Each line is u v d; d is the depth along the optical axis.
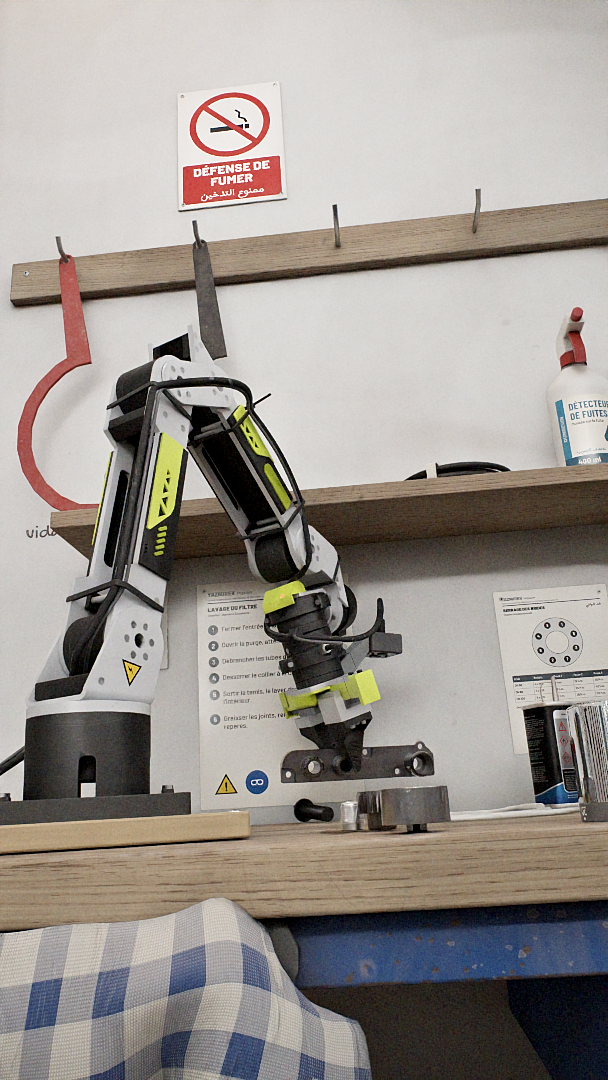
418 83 1.368
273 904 0.420
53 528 0.991
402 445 1.165
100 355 1.259
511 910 0.436
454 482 0.960
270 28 1.438
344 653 0.923
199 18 1.462
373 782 1.026
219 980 0.363
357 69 1.390
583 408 1.034
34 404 1.175
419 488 0.962
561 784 0.834
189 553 1.118
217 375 0.828
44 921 0.428
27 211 1.361
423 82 1.368
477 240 1.237
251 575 1.126
